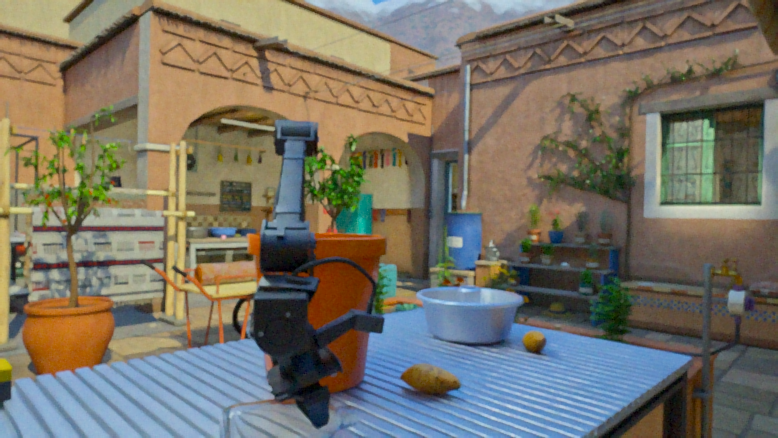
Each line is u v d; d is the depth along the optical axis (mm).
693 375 1871
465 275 6182
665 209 5194
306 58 6696
